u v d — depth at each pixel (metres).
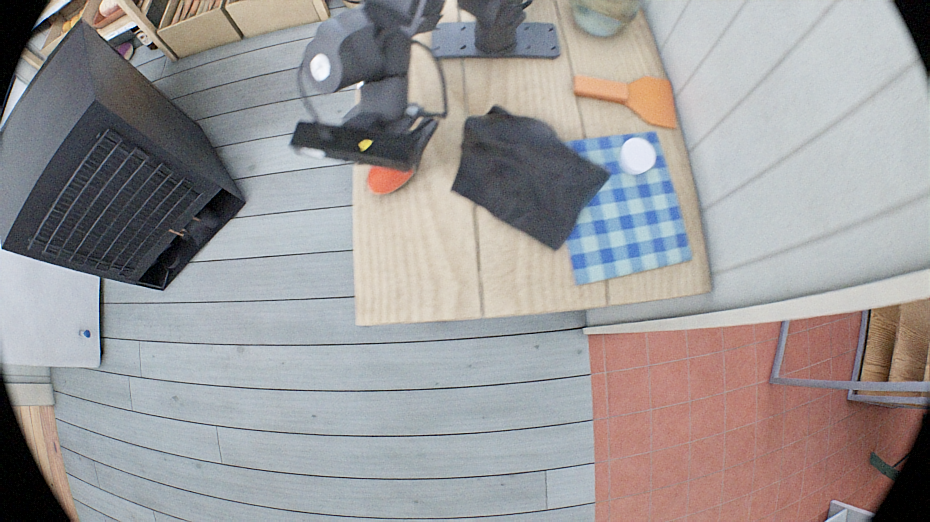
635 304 0.909
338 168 1.464
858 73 0.237
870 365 1.208
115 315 1.360
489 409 1.298
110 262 1.013
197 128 1.425
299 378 1.320
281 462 1.258
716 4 0.446
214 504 1.211
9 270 0.795
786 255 0.393
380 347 1.341
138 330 1.348
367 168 0.611
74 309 1.151
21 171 0.606
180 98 1.554
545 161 0.538
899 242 0.217
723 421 1.264
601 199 0.596
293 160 1.474
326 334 1.350
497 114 0.568
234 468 1.247
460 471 1.257
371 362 1.331
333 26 0.352
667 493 1.218
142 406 1.285
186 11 1.439
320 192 1.447
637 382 1.306
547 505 1.226
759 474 1.209
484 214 0.596
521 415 1.293
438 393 1.310
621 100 0.622
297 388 1.313
